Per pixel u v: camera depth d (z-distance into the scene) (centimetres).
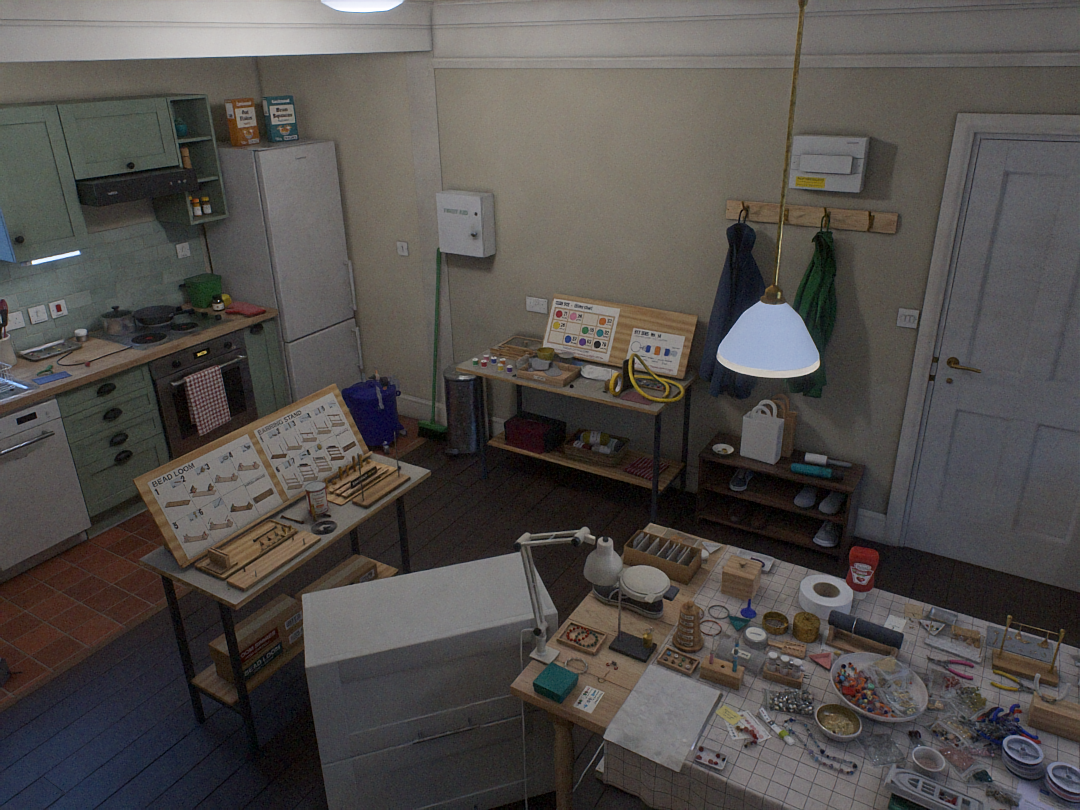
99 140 416.2
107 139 419.6
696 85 383.9
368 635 243.4
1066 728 204.2
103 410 417.9
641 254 429.4
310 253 508.3
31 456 389.0
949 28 324.8
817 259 371.9
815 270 376.0
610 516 441.5
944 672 226.9
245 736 306.0
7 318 404.0
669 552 269.8
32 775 292.1
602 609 254.3
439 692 250.2
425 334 530.7
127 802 280.7
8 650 352.6
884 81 342.9
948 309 361.0
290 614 314.7
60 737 307.7
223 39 339.6
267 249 487.2
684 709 215.8
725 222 399.6
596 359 443.6
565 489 469.0
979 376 364.1
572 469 490.7
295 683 330.7
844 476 393.8
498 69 435.4
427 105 466.4
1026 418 360.1
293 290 502.0
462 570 272.4
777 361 191.0
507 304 487.1
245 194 480.1
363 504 310.2
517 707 261.2
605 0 385.8
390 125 486.0
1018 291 345.6
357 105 493.7
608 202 428.9
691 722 211.6
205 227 509.9
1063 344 343.8
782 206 187.2
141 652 349.6
